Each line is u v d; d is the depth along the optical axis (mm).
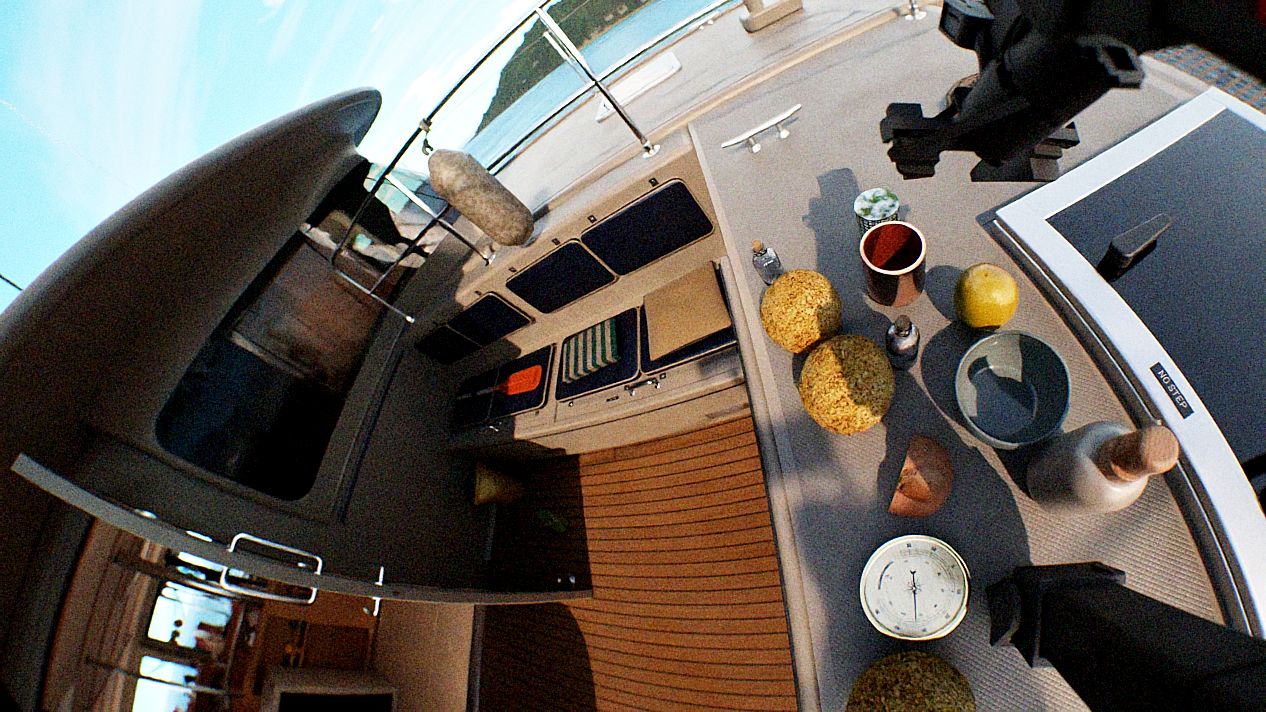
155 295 531
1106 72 67
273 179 1033
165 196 445
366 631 1500
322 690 763
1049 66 90
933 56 626
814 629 232
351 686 917
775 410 422
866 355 318
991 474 228
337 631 1335
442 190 996
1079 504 122
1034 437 203
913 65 651
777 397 432
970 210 398
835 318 398
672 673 800
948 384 308
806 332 396
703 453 1357
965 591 172
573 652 994
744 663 734
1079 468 127
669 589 1037
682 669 798
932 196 451
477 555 1515
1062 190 281
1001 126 140
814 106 780
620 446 1614
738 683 692
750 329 523
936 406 304
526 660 1034
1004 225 326
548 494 1643
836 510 303
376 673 1196
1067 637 58
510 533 1593
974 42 151
